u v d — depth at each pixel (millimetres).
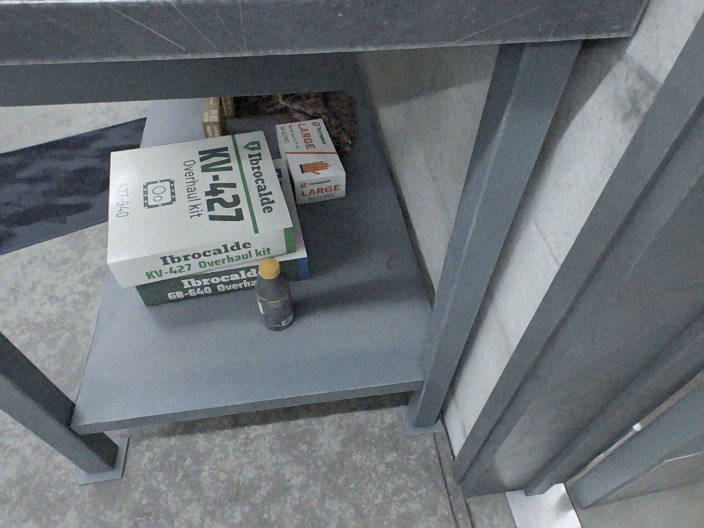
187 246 840
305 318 921
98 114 1757
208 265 886
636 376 567
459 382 886
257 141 1051
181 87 767
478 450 787
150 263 839
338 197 1152
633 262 384
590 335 469
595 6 341
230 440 981
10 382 645
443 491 926
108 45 313
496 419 688
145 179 956
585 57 426
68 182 1502
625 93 381
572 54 395
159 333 893
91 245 1330
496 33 345
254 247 887
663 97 328
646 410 669
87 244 1332
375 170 1229
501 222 542
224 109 1346
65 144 1631
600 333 468
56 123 1712
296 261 933
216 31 316
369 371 849
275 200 925
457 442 938
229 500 907
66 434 783
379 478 939
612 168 404
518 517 896
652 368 543
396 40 338
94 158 1584
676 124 319
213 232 864
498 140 452
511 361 616
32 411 710
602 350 499
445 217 871
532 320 547
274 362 857
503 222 542
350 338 894
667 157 334
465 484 898
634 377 569
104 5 295
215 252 866
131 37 311
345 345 884
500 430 698
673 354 510
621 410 611
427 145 944
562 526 888
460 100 741
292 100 1372
